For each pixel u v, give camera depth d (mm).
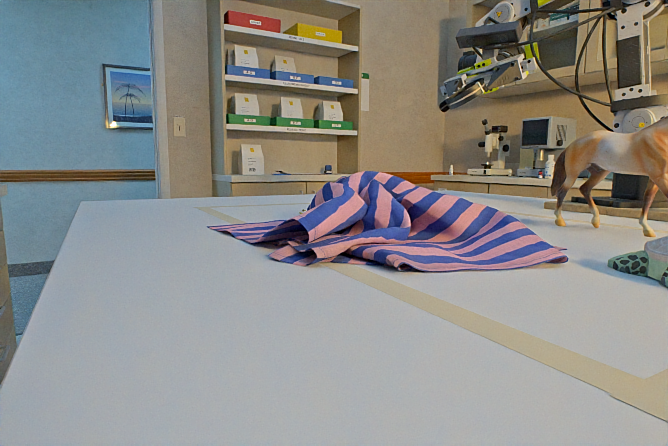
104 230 522
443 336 207
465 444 126
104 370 169
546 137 2490
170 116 2626
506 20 882
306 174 2761
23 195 3608
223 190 2587
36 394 151
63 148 3711
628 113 752
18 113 3515
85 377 164
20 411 140
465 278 313
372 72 3321
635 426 135
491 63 856
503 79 791
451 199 439
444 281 305
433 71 3626
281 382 162
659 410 143
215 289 281
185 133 2684
